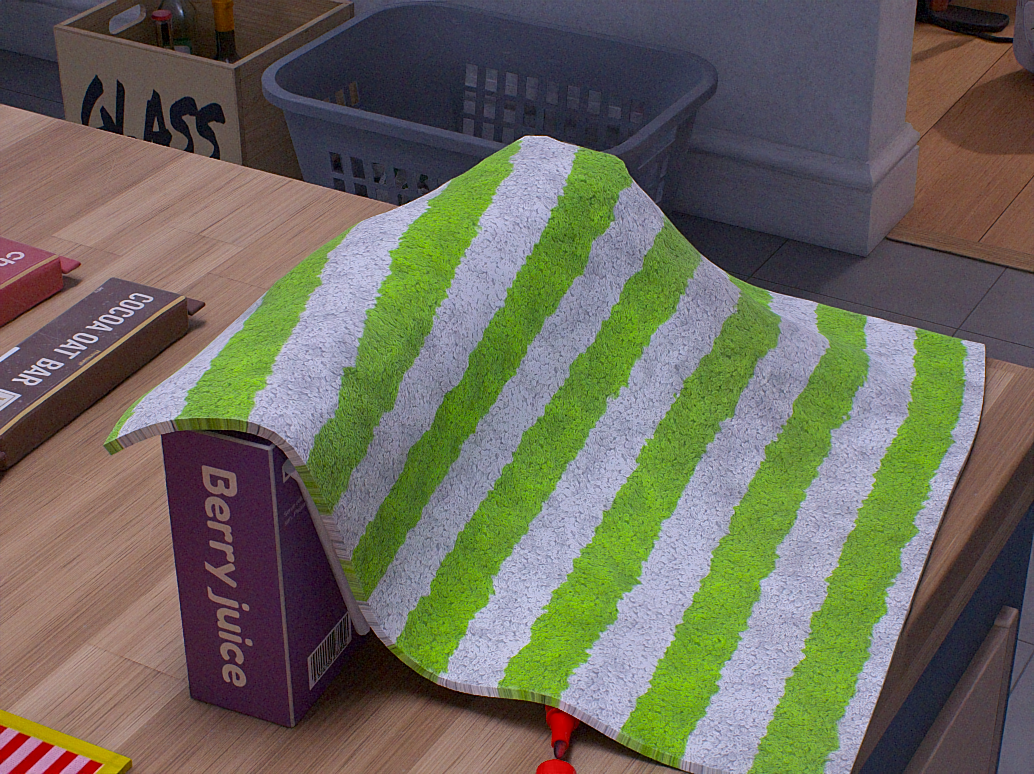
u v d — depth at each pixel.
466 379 0.674
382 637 0.643
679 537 0.715
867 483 0.750
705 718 0.638
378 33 2.971
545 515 0.697
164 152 1.014
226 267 0.909
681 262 0.751
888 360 0.823
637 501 0.718
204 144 2.957
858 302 2.766
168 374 0.829
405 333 0.648
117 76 2.984
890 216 2.929
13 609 0.696
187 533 0.618
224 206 0.962
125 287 0.855
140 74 2.959
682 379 0.742
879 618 0.681
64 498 0.753
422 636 0.651
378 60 2.980
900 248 2.901
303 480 0.597
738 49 2.850
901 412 0.785
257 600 0.619
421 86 3.026
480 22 2.958
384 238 0.681
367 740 0.637
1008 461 0.771
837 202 2.860
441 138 2.590
